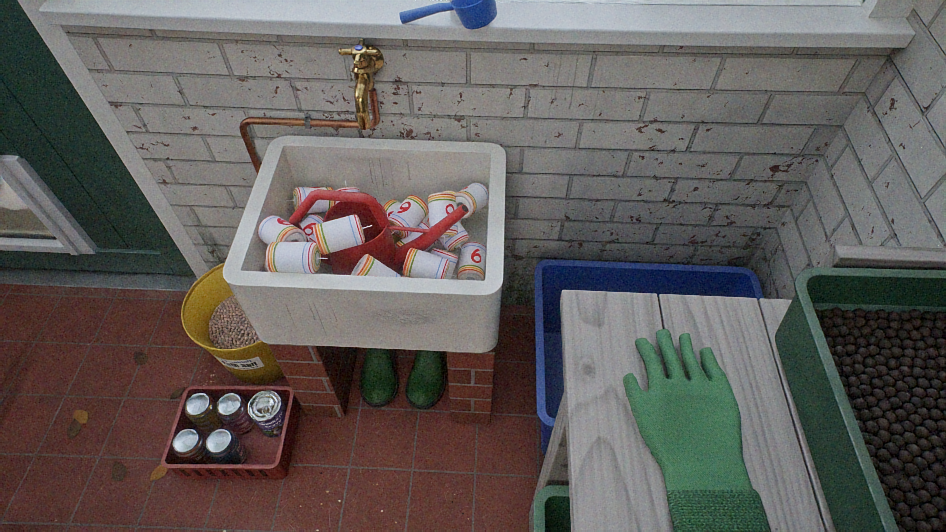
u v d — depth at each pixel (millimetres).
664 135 1207
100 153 1405
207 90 1180
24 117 1345
